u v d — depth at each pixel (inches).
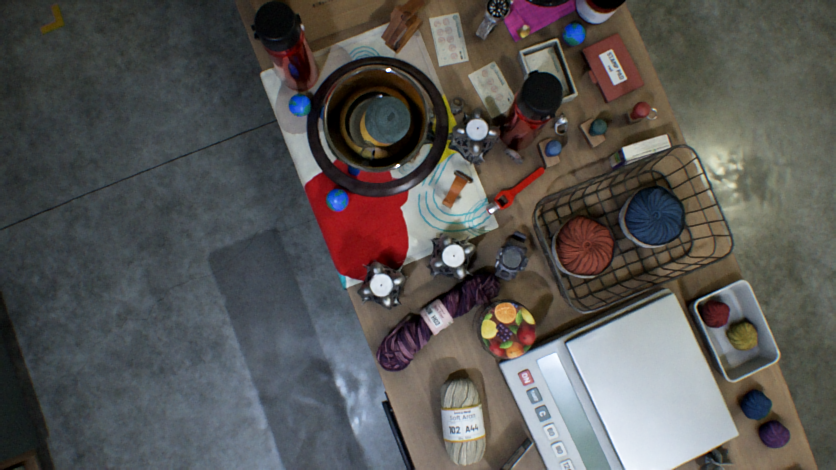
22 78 85.27
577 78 49.01
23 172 84.34
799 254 83.53
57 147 84.58
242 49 85.52
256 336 82.78
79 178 84.27
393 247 48.03
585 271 45.61
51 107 84.97
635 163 44.00
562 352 44.87
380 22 49.33
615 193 48.37
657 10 85.90
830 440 81.77
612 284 47.75
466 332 47.62
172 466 81.61
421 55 49.09
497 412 47.20
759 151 84.51
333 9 45.42
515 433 47.10
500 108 48.81
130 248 83.61
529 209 48.29
